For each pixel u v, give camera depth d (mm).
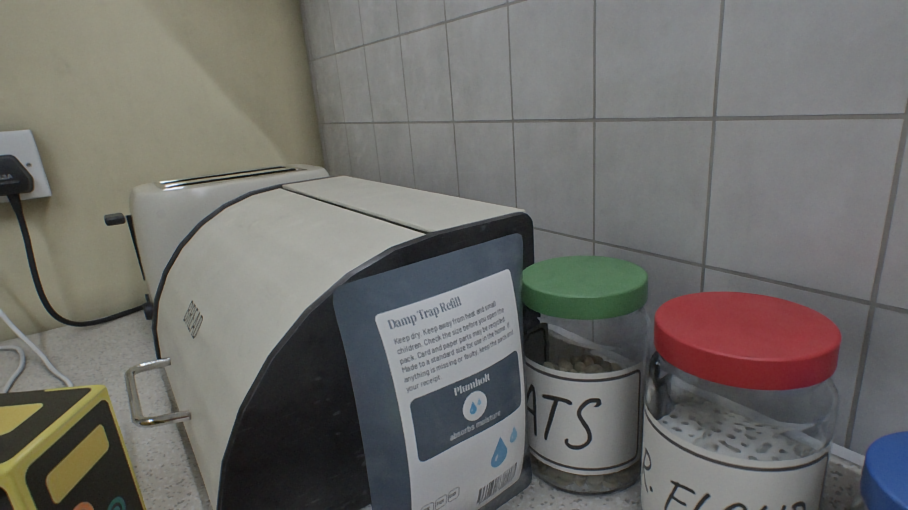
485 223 380
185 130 799
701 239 366
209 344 405
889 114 264
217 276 470
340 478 355
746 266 344
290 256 410
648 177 389
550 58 439
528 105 474
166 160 793
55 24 689
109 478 309
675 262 387
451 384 284
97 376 600
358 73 735
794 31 290
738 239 344
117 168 760
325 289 339
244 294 406
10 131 662
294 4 849
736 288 353
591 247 452
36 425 274
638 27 367
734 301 296
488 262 305
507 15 469
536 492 375
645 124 380
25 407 293
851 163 283
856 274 293
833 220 296
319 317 321
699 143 350
